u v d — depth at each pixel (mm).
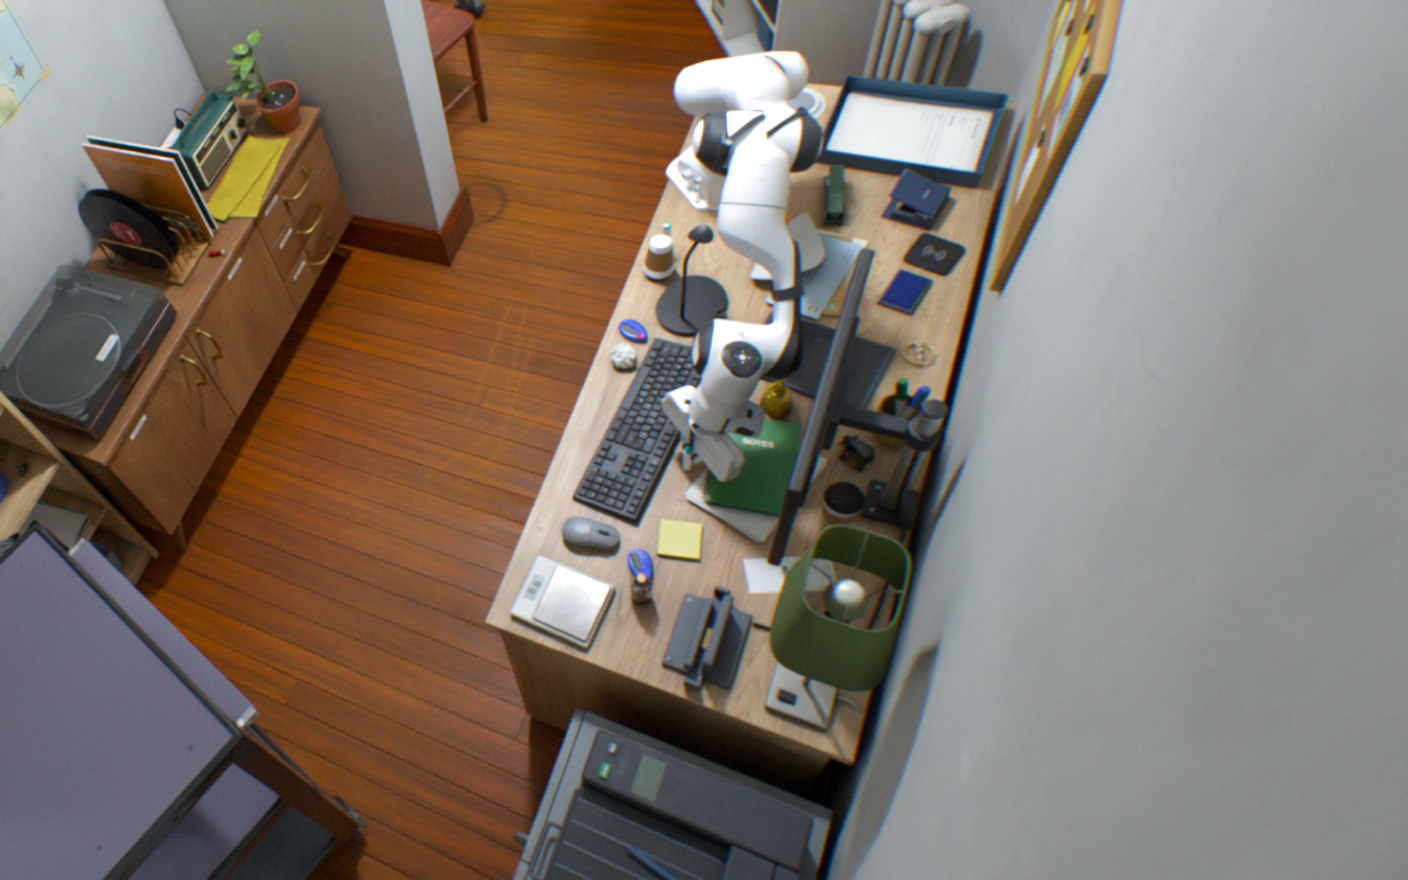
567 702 2287
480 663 2720
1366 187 535
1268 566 518
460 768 2592
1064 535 916
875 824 1446
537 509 2111
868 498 1915
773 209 1774
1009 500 1199
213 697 1875
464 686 2699
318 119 3159
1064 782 722
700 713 1898
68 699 1861
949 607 1380
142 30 2975
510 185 3591
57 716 1849
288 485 3196
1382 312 481
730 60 2107
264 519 3155
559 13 3992
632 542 2015
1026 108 2295
